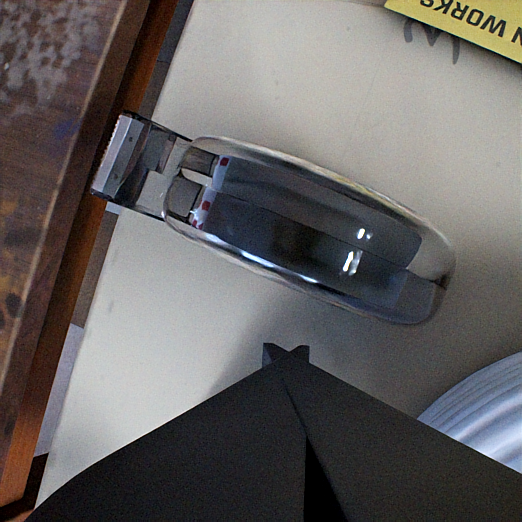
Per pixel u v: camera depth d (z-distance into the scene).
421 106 0.187
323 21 0.199
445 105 0.185
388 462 0.054
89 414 0.214
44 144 0.253
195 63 0.212
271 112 0.202
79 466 0.213
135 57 0.321
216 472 0.050
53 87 0.254
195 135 0.209
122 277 0.214
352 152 0.193
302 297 0.194
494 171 0.179
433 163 0.185
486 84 0.182
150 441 0.055
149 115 0.723
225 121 0.207
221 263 0.203
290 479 0.051
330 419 0.065
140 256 0.212
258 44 0.205
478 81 0.182
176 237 0.209
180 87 0.213
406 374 0.182
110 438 0.210
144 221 0.213
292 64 0.201
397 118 0.189
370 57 0.193
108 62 0.252
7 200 0.257
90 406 0.214
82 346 0.217
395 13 0.192
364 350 0.187
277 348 0.096
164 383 0.206
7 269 0.254
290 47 0.202
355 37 0.195
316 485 0.056
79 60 0.251
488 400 0.132
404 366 0.183
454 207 0.182
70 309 0.341
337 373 0.189
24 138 0.256
